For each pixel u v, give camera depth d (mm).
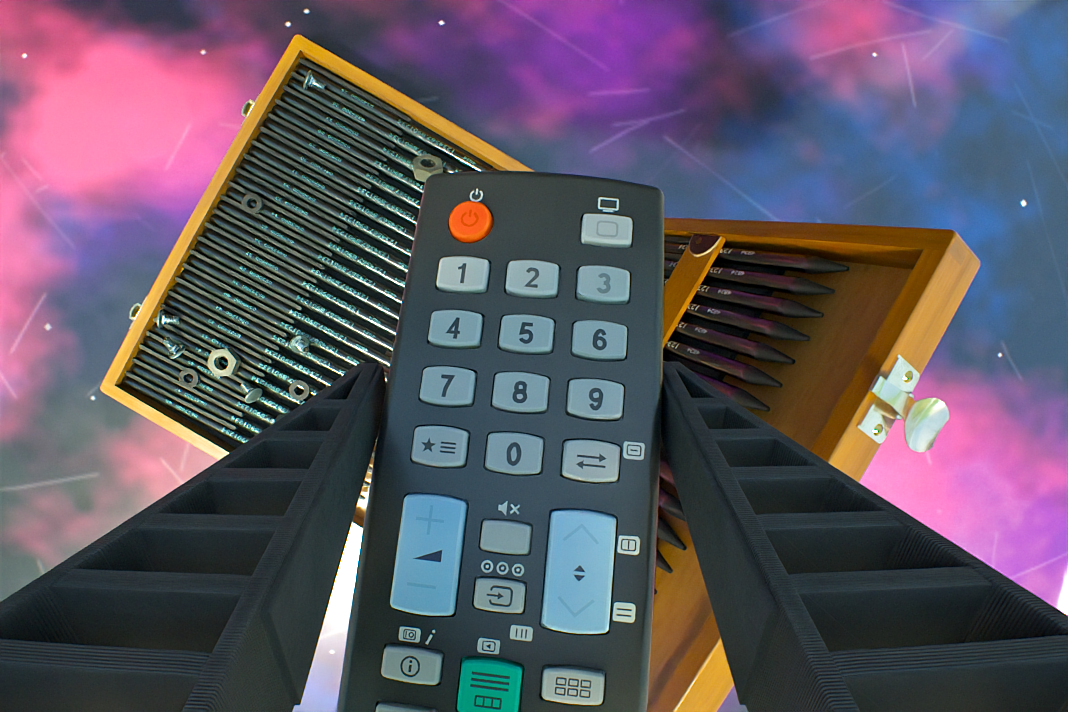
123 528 74
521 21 394
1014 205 414
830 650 68
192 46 386
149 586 65
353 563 412
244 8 386
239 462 89
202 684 54
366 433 106
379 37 391
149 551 76
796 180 407
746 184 406
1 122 384
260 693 62
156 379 386
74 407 398
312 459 95
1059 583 434
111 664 56
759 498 85
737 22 399
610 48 397
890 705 56
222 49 387
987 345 420
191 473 404
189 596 65
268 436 94
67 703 58
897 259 202
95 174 389
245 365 388
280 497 85
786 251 254
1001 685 55
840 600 64
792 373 227
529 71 396
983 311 418
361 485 102
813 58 402
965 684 55
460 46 393
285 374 389
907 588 63
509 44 394
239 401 389
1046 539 431
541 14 394
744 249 269
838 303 223
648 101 400
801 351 228
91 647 57
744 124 403
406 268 388
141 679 55
